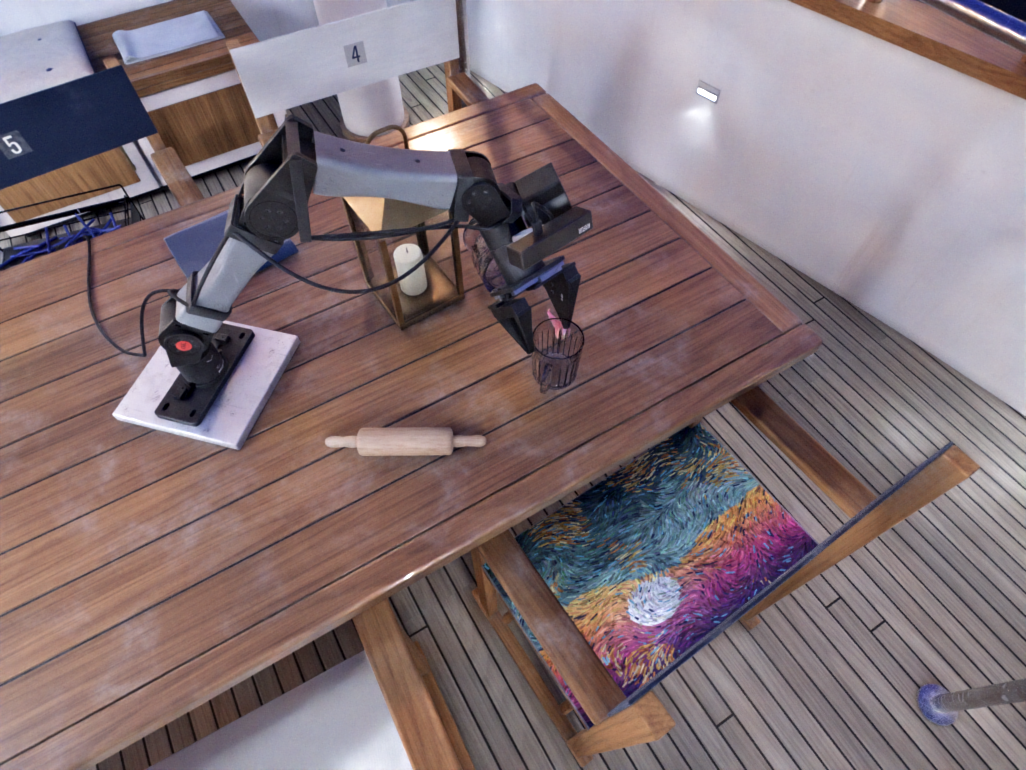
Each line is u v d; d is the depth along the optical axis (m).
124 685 0.730
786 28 1.664
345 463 0.889
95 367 0.986
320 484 0.871
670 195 2.320
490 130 1.320
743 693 1.392
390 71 1.499
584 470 0.879
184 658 0.747
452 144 1.295
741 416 1.790
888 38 1.473
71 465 0.892
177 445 0.907
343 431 0.918
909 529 1.599
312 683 0.990
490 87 2.723
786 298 2.036
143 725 0.708
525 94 1.391
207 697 0.736
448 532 0.830
